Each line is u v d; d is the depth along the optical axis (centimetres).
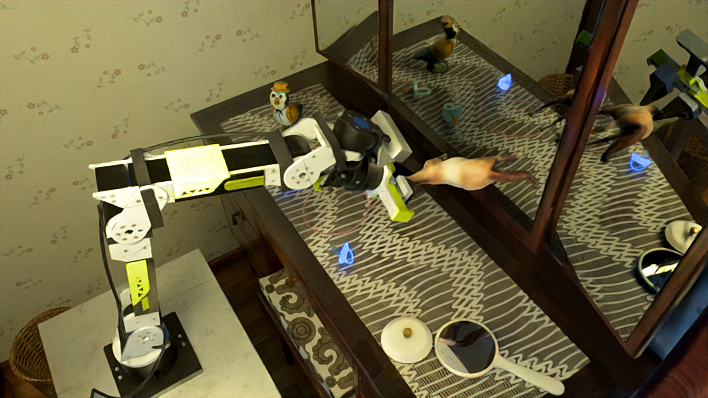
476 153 119.9
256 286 202.8
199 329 111.2
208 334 110.5
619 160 84.5
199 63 151.4
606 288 96.7
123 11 132.0
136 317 91.5
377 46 136.0
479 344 104.5
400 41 127.1
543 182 104.9
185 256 122.9
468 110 115.8
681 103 70.6
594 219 94.4
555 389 98.5
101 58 136.2
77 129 144.4
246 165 79.8
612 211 89.4
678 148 73.1
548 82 93.0
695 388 65.3
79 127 144.3
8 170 141.3
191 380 104.4
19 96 131.4
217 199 186.8
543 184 105.2
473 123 116.2
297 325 141.2
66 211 158.1
